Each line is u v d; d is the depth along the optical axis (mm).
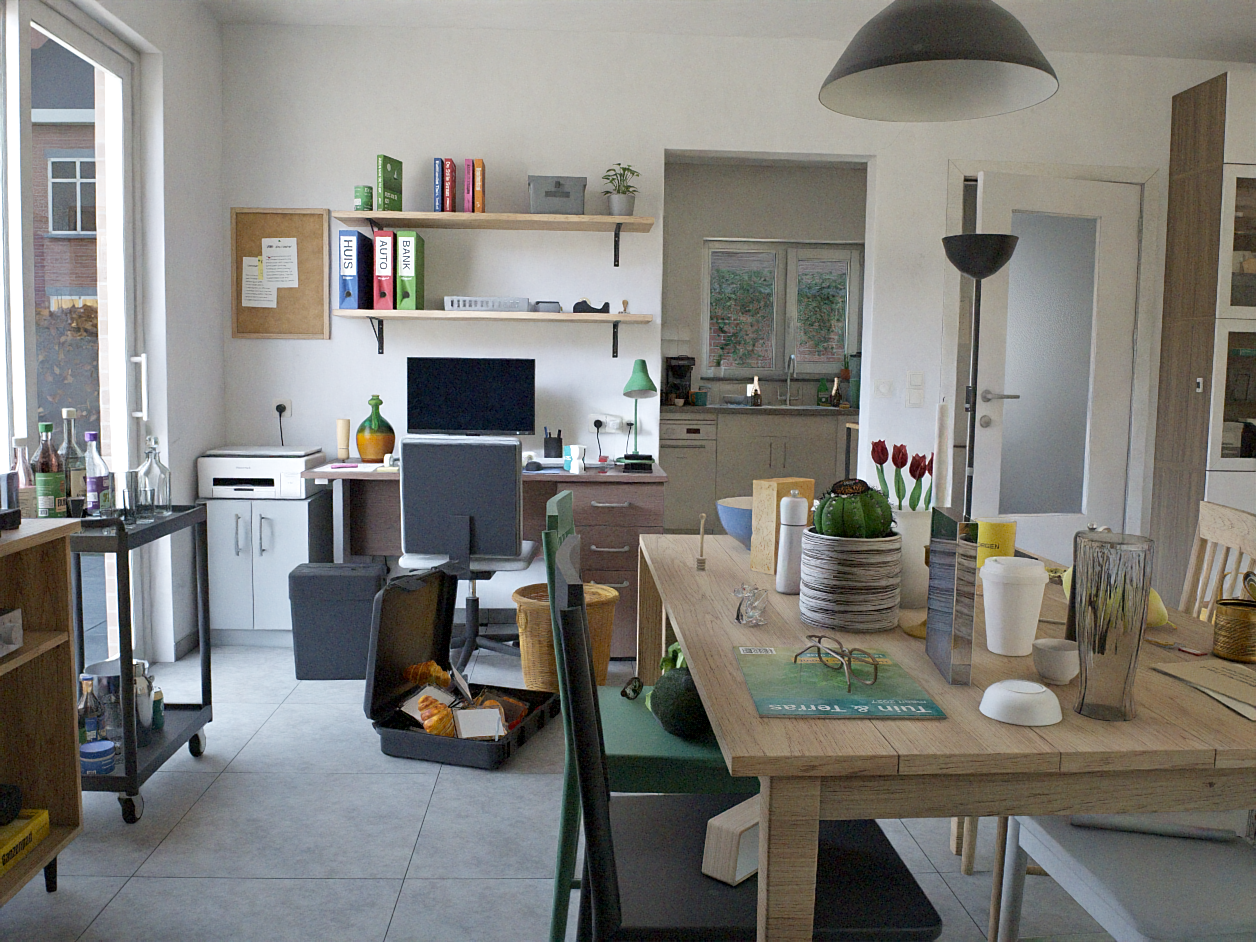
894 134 4478
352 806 2630
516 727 2995
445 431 4319
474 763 2889
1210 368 4249
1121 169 4528
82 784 2411
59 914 2056
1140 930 1259
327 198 4382
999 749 1039
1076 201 4471
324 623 3668
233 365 4426
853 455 6794
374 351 4452
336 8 4113
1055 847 1472
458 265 4436
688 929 1239
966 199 7239
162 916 2067
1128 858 1423
